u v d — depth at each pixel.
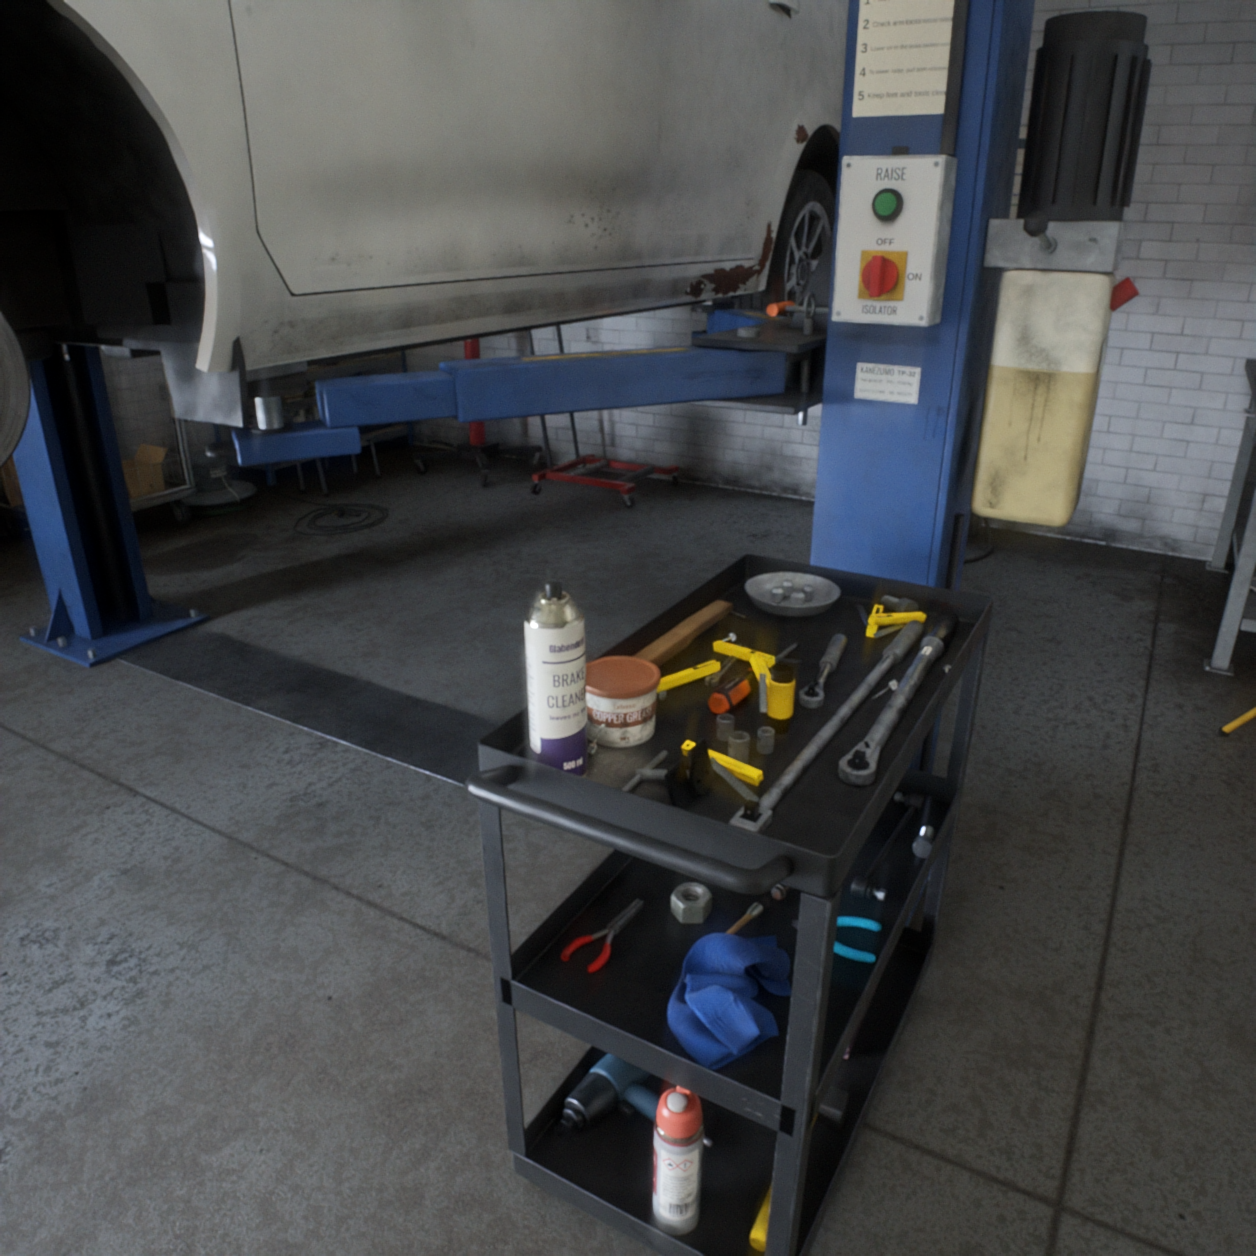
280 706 2.902
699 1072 1.046
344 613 3.608
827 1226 1.380
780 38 2.334
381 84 1.280
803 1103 0.980
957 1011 1.771
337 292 1.341
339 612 3.617
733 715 1.196
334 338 1.370
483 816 1.080
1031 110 1.433
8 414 1.032
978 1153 1.489
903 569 1.707
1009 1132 1.524
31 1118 1.536
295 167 1.204
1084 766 2.576
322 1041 1.708
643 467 5.305
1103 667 3.154
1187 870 2.150
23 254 1.288
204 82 1.058
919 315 1.460
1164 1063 1.644
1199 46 3.531
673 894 1.339
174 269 1.223
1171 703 2.912
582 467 5.589
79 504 3.418
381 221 1.370
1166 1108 1.556
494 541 4.413
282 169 1.189
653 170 1.938
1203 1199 1.398
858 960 1.253
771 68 2.323
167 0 0.999
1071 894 2.080
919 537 1.671
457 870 2.174
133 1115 1.550
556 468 5.251
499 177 1.546
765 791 1.036
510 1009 1.187
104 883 2.117
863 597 1.553
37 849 2.230
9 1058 1.652
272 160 1.171
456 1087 1.618
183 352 1.261
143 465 4.633
